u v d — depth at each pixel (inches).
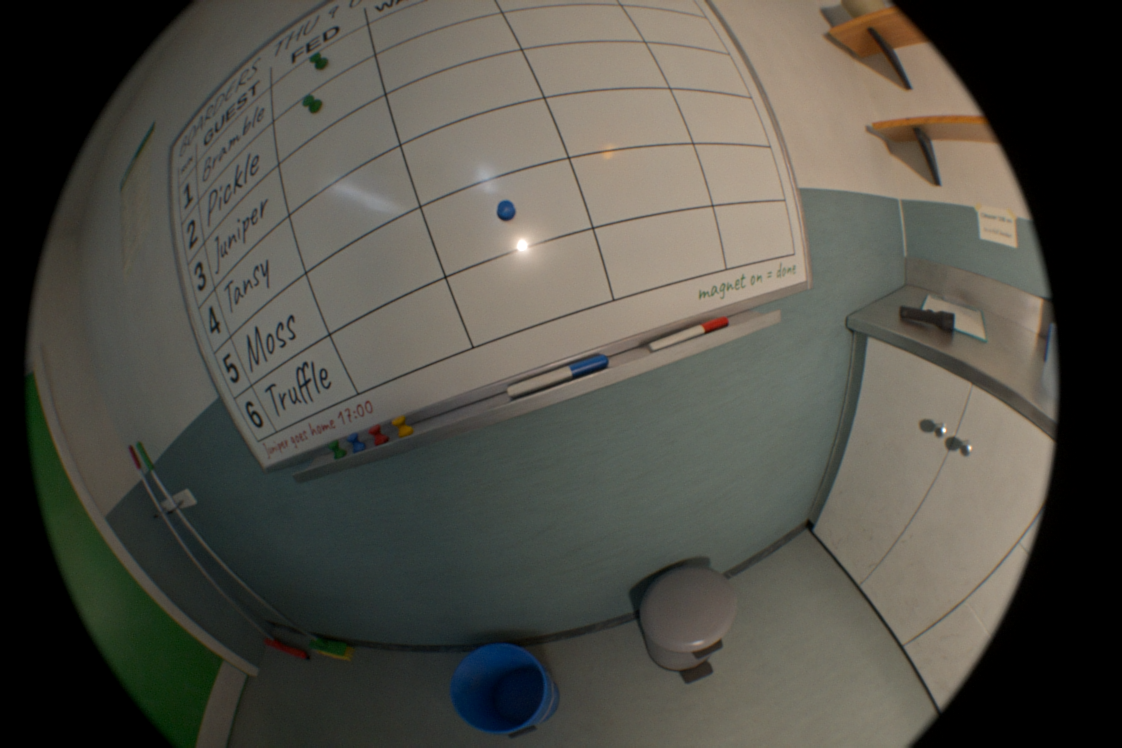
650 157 11.89
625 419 18.11
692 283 14.72
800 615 19.78
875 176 11.30
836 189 12.53
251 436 15.43
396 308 13.78
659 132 11.27
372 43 6.98
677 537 23.99
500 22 7.65
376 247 12.46
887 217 13.07
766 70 8.67
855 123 9.05
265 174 9.23
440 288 13.69
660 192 12.68
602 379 13.07
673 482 20.85
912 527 9.51
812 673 11.84
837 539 21.16
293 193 10.29
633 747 14.02
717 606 18.53
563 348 15.50
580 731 17.83
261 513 19.07
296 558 21.84
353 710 19.86
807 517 28.92
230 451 16.20
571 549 22.63
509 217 12.41
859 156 10.72
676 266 14.30
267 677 20.20
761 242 13.94
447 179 11.64
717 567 28.52
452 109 10.07
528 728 15.55
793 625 19.24
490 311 14.40
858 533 17.50
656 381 17.33
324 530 20.04
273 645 27.09
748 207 13.05
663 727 15.40
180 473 16.49
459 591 24.27
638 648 26.94
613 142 11.51
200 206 8.28
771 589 25.64
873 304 16.30
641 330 15.52
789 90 9.18
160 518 18.28
